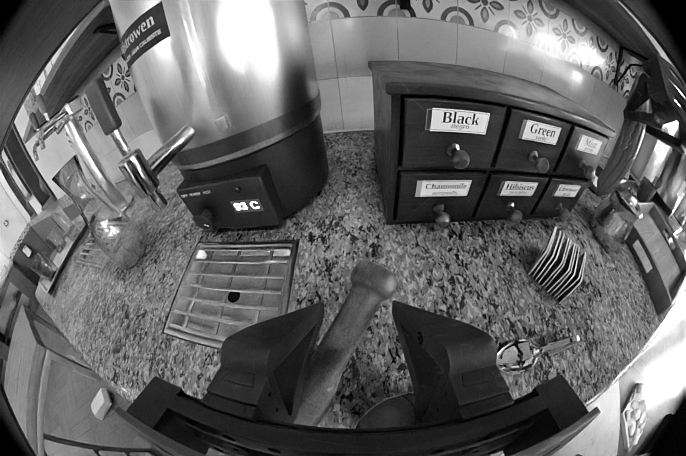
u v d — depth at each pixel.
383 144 0.290
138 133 0.533
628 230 0.155
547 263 0.196
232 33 0.147
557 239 0.199
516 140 0.193
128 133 0.525
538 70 0.333
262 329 0.082
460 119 0.189
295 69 0.223
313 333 0.113
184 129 0.194
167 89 0.162
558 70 0.304
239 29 0.148
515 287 0.225
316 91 0.287
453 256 0.274
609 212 0.193
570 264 0.170
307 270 0.289
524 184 0.237
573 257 0.175
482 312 0.215
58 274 0.325
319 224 0.343
